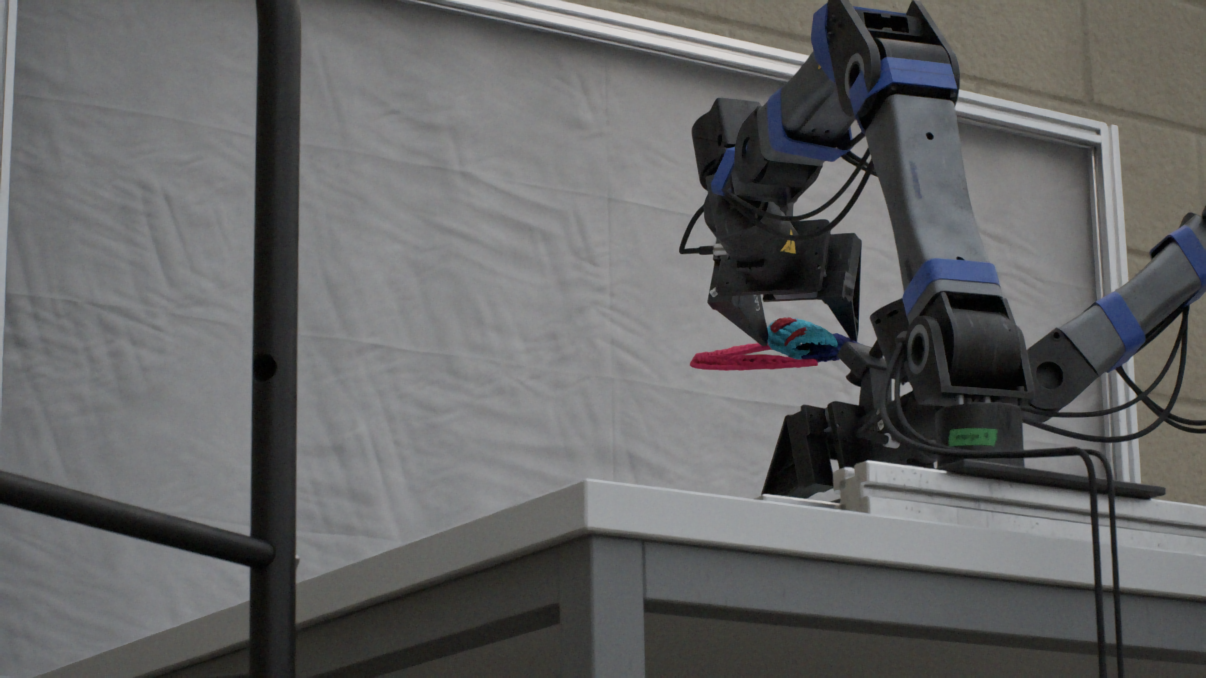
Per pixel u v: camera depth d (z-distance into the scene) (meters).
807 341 2.772
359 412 3.145
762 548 1.999
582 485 1.936
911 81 2.381
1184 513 2.233
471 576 2.059
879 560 2.050
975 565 2.095
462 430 3.209
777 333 2.869
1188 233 2.565
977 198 3.698
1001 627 2.108
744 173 2.650
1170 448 4.075
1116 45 4.196
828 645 2.373
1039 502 2.156
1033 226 3.732
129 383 3.007
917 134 2.366
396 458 3.163
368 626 2.173
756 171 2.626
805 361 2.769
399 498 3.155
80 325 2.998
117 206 3.047
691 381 3.395
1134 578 2.174
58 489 1.752
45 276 2.992
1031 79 4.089
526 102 3.357
